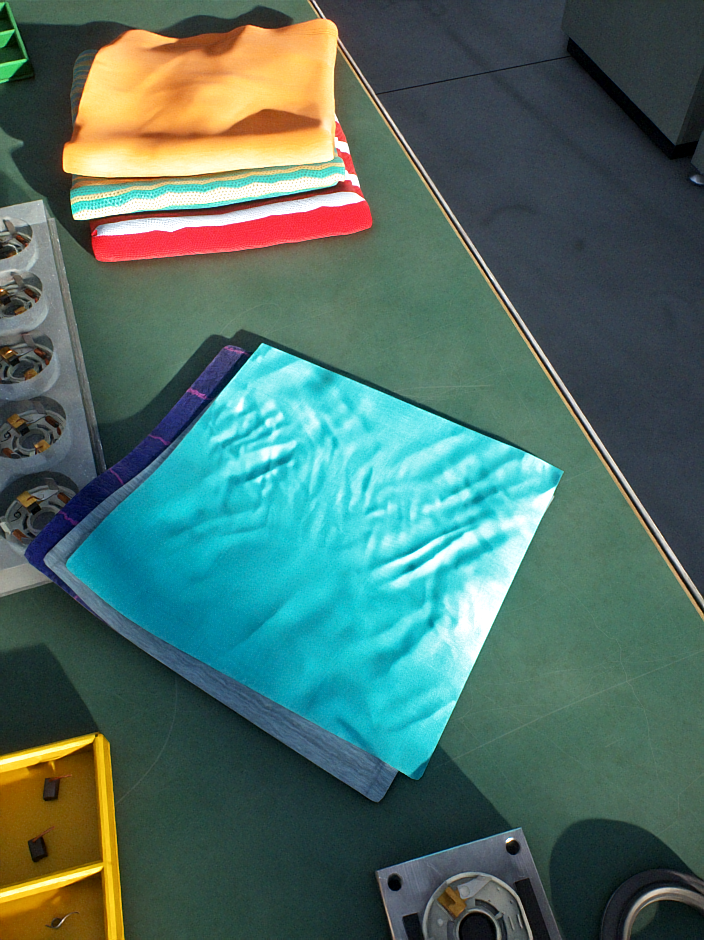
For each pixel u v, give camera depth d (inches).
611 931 11.97
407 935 11.63
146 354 18.97
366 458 16.95
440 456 16.97
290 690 14.10
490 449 17.10
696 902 12.18
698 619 15.09
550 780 13.45
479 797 13.30
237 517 16.13
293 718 13.86
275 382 18.15
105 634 14.96
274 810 13.20
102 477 15.97
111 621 14.76
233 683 14.22
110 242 20.22
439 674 14.32
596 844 12.89
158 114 22.49
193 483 16.60
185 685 14.40
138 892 12.52
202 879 12.62
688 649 14.75
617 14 74.60
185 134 21.61
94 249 20.40
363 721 13.78
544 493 16.55
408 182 22.67
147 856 12.81
